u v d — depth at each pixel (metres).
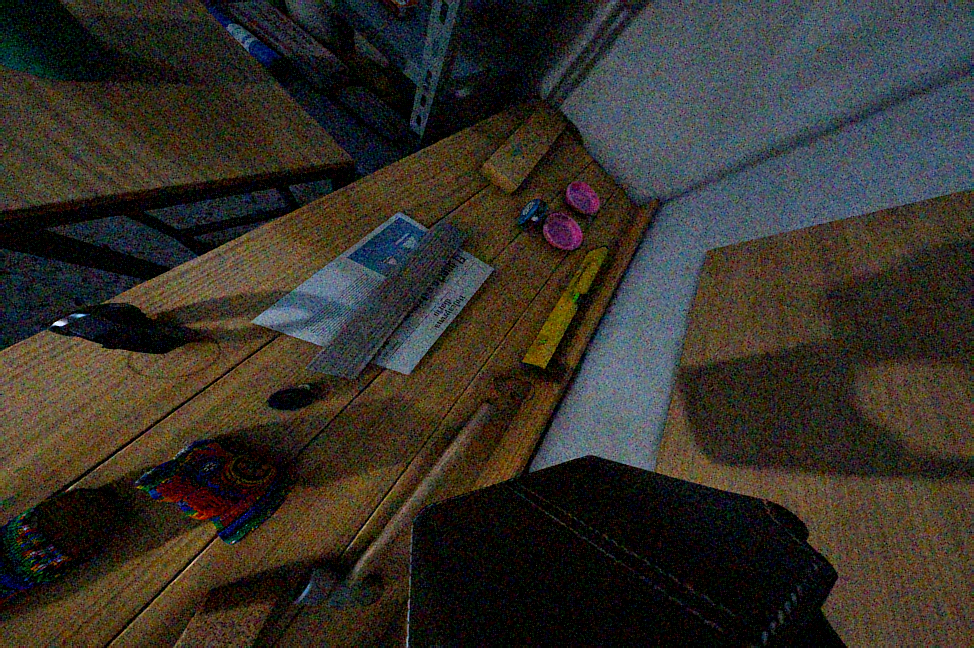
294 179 0.357
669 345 0.366
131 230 0.803
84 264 0.312
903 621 0.128
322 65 0.645
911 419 0.173
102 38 0.267
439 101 0.463
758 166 0.582
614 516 0.086
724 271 0.388
